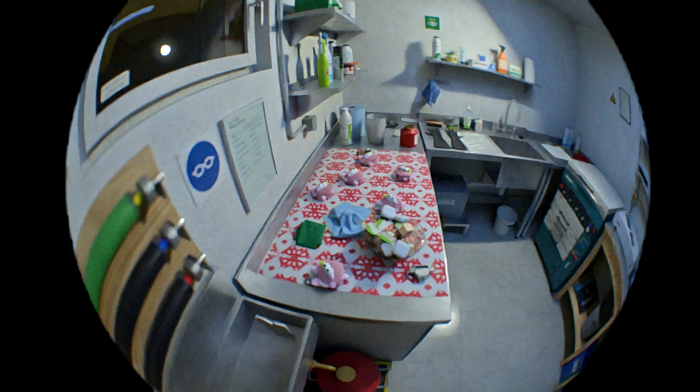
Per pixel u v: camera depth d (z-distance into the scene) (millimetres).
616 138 666
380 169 1233
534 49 1248
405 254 638
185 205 398
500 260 1608
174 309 238
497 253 1682
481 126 1747
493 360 844
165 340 169
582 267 809
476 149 1454
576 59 1028
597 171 980
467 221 1852
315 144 1334
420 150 1433
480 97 1699
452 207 1832
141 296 159
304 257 737
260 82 673
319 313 566
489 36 1349
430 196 1012
